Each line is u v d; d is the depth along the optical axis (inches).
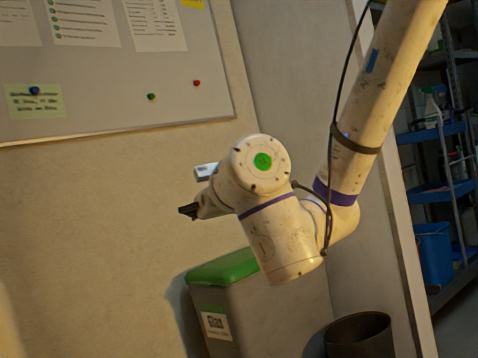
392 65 28.49
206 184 72.78
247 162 27.97
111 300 60.25
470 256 108.77
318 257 29.56
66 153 57.77
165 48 69.08
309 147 75.59
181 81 70.65
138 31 66.07
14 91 53.77
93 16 61.45
